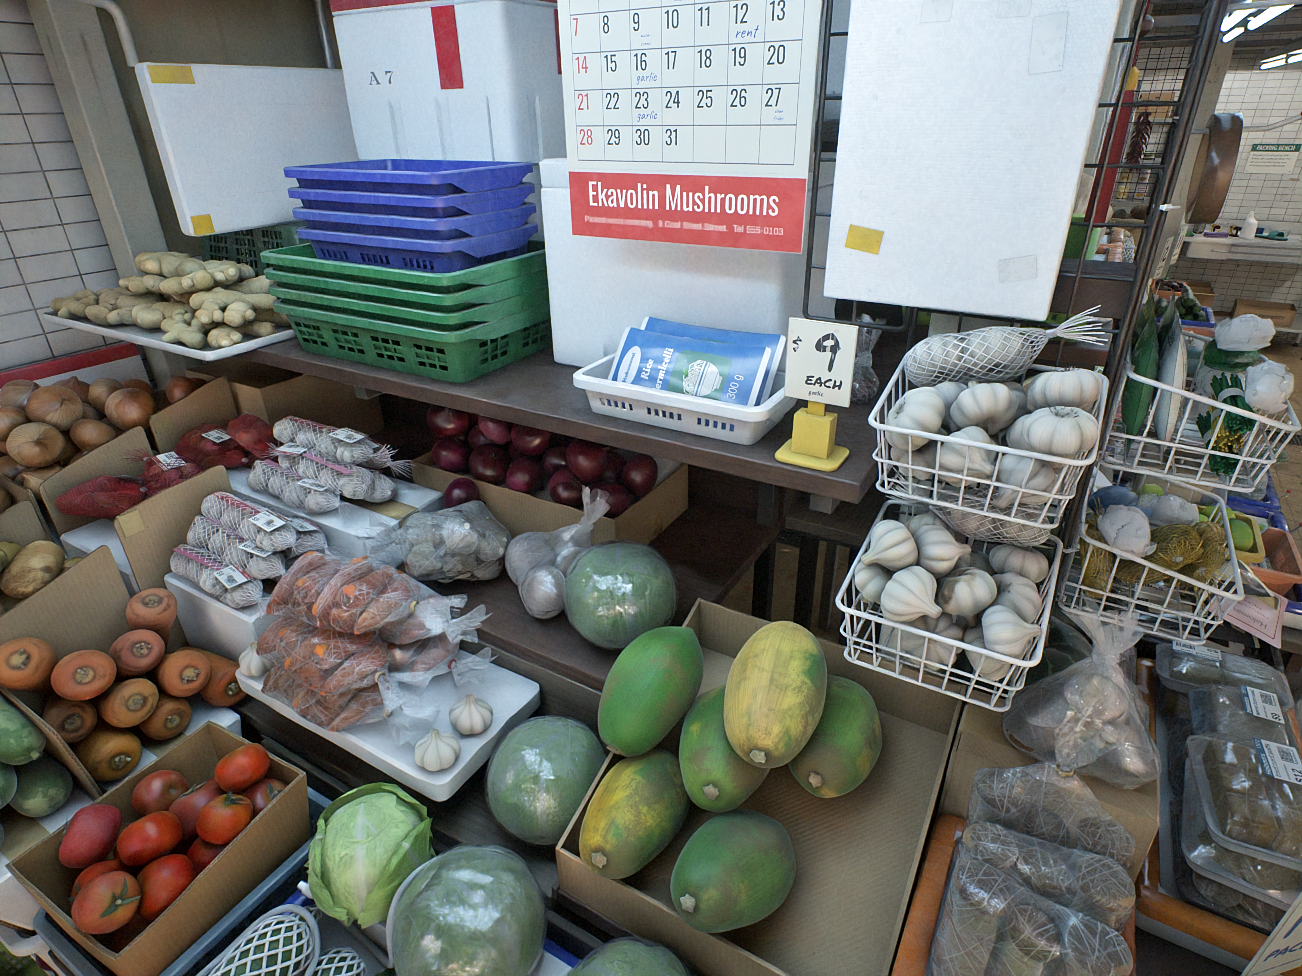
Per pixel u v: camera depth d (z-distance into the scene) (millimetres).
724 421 824
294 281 1087
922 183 671
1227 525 832
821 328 723
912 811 854
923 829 772
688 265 922
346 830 841
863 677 941
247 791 947
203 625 1206
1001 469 645
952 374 701
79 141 1436
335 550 1217
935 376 714
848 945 769
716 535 1304
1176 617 1131
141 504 1164
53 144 1440
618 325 1011
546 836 889
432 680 1057
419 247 978
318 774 1078
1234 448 690
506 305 1037
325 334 1128
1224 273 6137
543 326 1146
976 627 706
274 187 1396
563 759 906
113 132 1437
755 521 1346
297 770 961
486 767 1030
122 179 1467
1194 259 6202
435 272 1007
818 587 3131
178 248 1676
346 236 1042
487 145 1170
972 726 817
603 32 789
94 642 1147
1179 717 1001
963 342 706
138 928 844
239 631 1140
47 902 814
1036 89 601
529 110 1174
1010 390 692
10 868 842
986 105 623
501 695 1027
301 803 965
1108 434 732
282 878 939
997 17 595
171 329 1187
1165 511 871
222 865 870
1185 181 3912
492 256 1063
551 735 937
